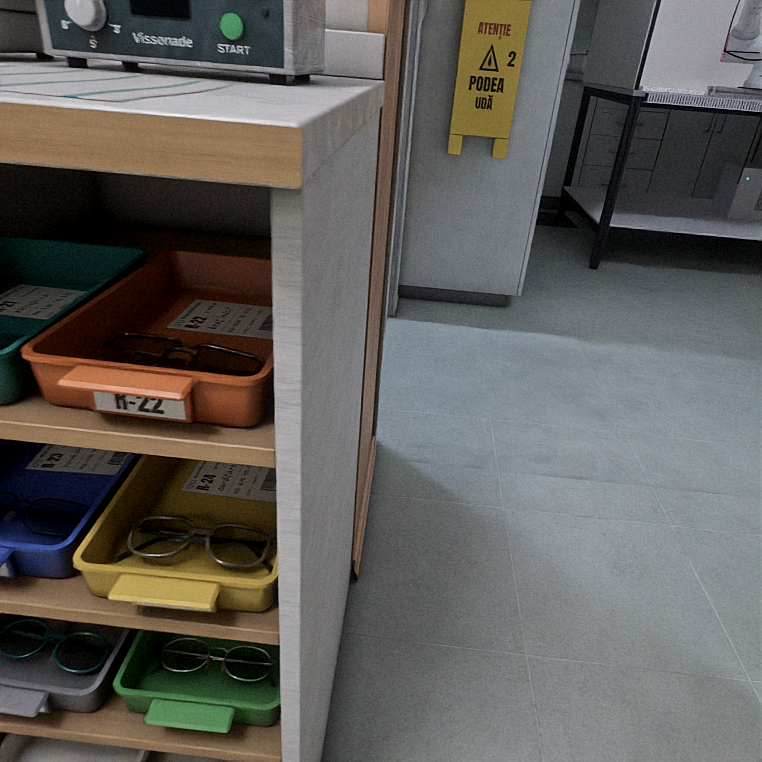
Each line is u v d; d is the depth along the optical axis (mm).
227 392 400
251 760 595
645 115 4010
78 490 624
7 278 624
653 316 2605
